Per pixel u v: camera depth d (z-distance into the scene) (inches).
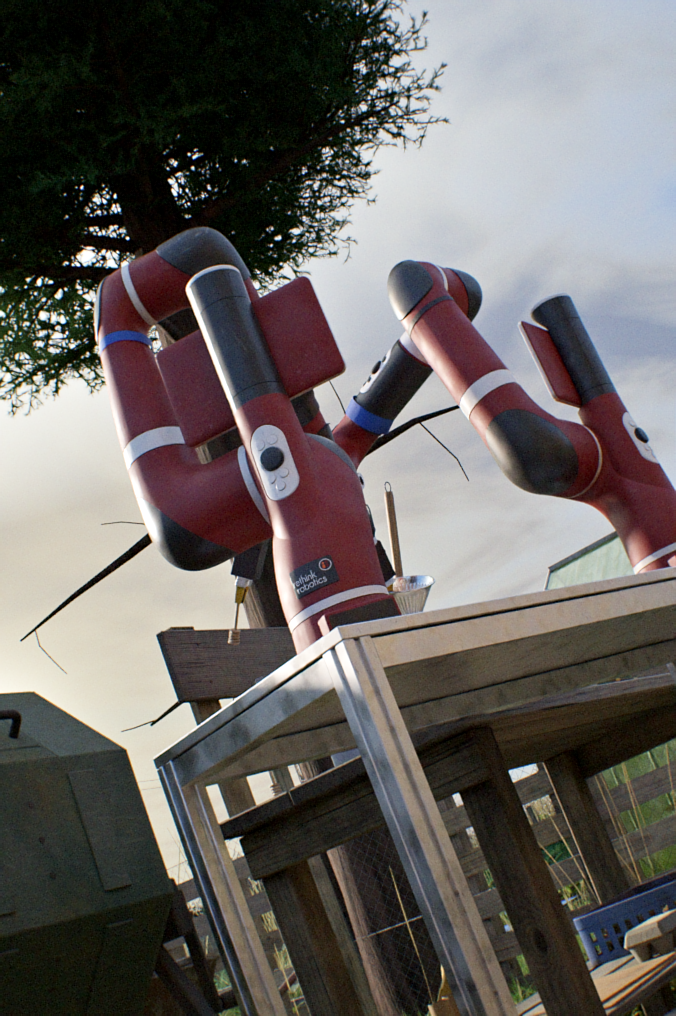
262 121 230.79
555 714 91.43
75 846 64.53
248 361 65.92
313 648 51.99
